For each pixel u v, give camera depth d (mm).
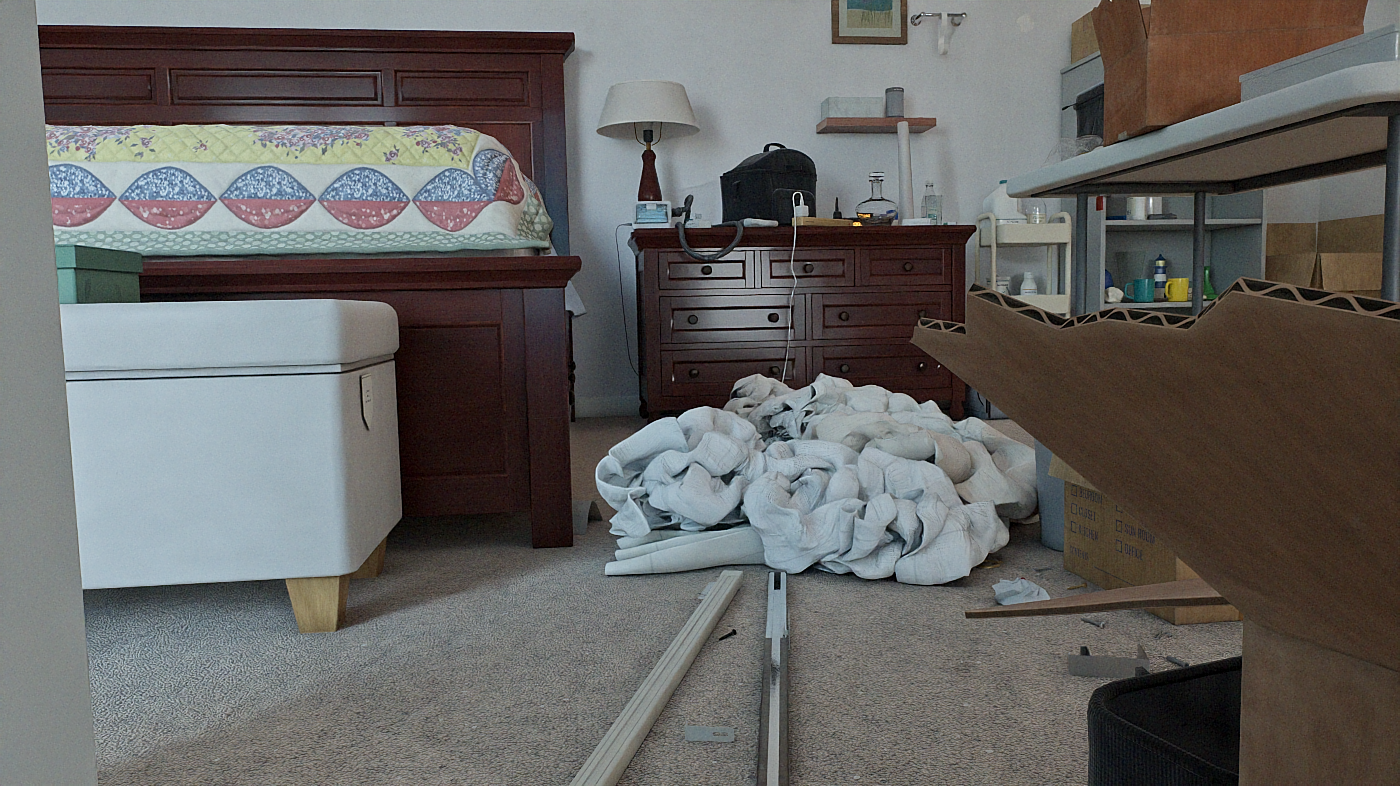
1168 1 1723
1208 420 206
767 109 4108
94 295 1428
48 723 475
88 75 3617
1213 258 4367
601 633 1348
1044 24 4231
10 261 456
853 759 958
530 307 1800
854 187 4184
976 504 1657
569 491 1838
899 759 956
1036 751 966
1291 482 209
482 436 1828
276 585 1626
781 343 3579
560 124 3839
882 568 1554
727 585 1493
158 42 3614
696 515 1636
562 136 3844
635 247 3765
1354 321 148
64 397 478
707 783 916
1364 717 287
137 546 1309
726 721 1052
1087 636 1294
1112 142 1943
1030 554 1721
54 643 477
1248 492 226
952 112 4211
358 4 3866
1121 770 551
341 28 3866
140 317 1277
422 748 1003
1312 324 154
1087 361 214
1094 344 205
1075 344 210
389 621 1422
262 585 1628
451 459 1824
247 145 1818
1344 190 4320
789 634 1266
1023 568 1631
